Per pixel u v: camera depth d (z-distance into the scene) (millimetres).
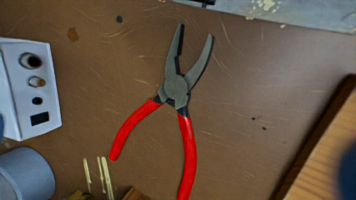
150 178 247
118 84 228
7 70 219
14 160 305
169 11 180
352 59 139
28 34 264
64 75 260
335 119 138
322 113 154
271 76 160
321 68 146
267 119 170
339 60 142
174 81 181
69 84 261
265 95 166
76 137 285
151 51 198
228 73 173
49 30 248
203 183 216
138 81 215
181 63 188
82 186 310
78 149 291
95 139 270
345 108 135
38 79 235
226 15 161
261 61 160
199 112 195
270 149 176
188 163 201
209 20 168
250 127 178
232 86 174
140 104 223
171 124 213
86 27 224
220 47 170
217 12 164
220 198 212
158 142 227
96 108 253
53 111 274
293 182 161
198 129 200
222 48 169
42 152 328
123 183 271
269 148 176
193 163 199
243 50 163
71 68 251
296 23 836
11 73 223
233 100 177
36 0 242
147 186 253
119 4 199
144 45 200
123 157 257
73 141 290
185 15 175
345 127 137
